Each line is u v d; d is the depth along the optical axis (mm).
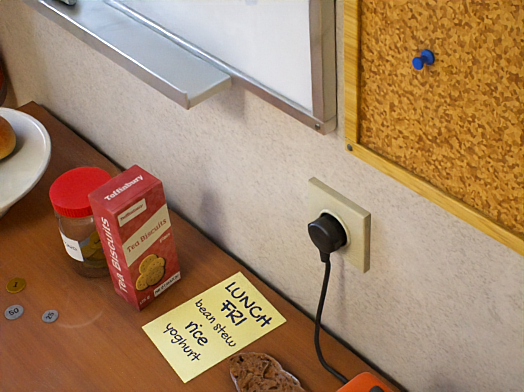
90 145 1338
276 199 949
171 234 1009
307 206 903
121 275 1003
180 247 1111
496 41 563
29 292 1069
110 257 997
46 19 1211
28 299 1060
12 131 1164
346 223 839
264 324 1001
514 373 766
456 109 626
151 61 881
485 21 562
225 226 1095
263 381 924
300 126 834
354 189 816
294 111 793
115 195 939
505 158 613
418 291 820
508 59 563
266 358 944
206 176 1062
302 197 902
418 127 670
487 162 629
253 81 826
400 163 712
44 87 1368
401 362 917
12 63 1433
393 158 716
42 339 1009
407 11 614
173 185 1159
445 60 609
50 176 1243
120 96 1145
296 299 1041
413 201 752
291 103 793
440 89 629
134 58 870
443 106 636
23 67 1398
